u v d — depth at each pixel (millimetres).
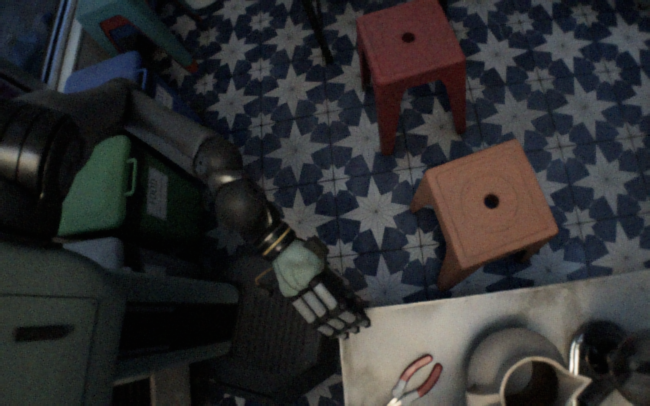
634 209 1198
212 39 1830
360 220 1428
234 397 1368
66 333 351
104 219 1058
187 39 1875
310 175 1517
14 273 293
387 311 620
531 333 476
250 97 1678
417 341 597
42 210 324
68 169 362
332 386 1301
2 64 1130
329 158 1517
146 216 1194
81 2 1324
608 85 1323
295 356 1106
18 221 302
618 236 1192
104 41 1444
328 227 1449
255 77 1701
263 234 521
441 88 1482
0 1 2585
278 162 1564
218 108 1706
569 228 1242
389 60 1061
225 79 1740
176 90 1799
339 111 1558
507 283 1251
